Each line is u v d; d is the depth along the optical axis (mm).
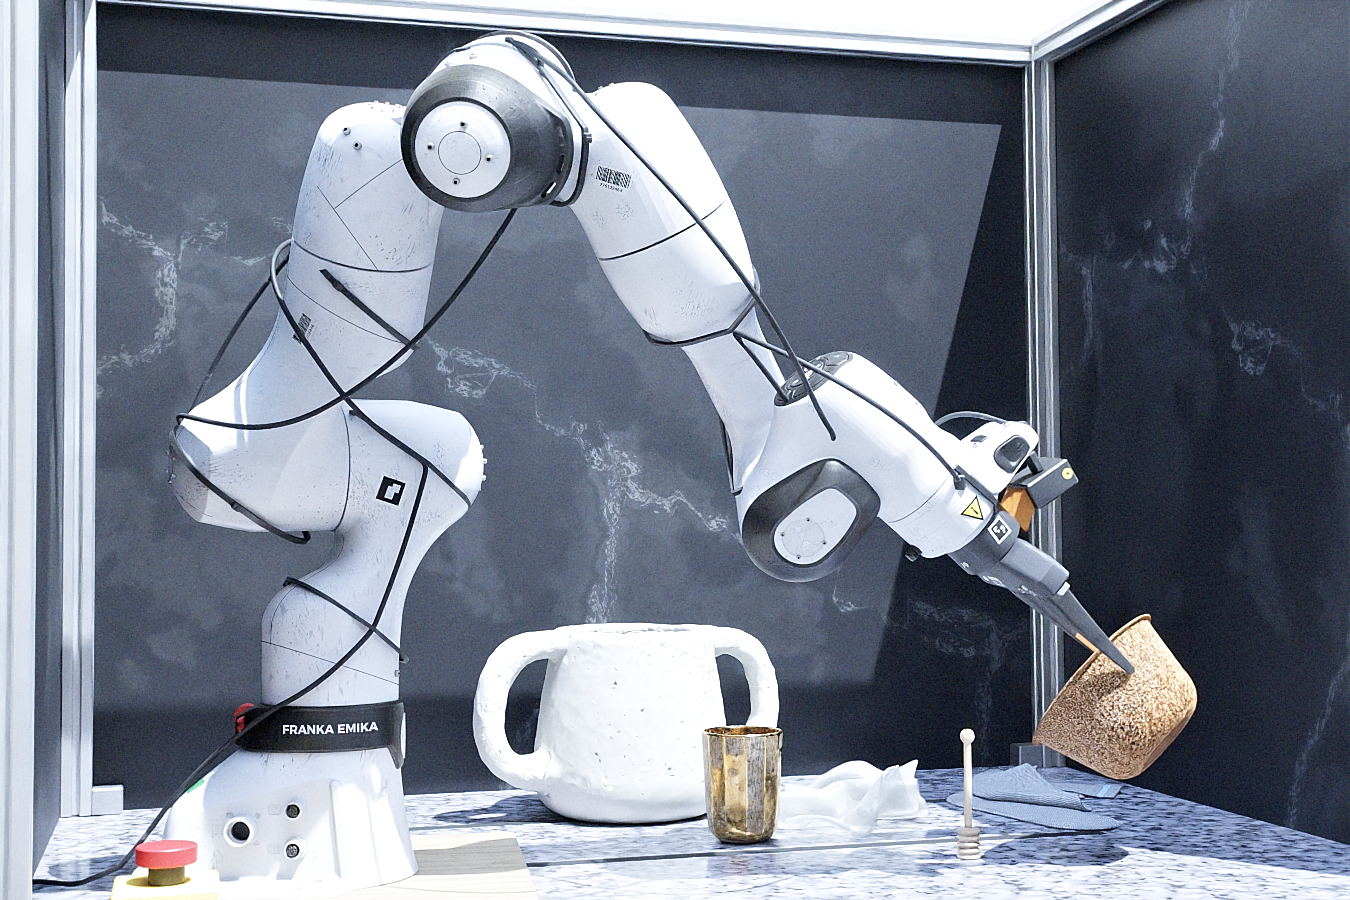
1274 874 1433
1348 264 1563
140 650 1811
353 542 1409
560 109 1249
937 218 2074
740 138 2011
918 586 2047
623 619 1950
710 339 1325
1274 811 1666
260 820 1355
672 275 1278
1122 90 1940
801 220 2027
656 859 1508
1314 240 1610
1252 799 1700
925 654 2046
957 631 2058
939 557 2056
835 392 1328
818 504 1339
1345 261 1567
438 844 1542
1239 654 1721
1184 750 1815
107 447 1810
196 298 1840
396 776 1411
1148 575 1883
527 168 1218
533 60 1269
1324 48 1598
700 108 1999
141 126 1833
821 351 2027
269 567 1849
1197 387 1793
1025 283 2098
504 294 1929
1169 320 1845
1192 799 1801
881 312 2049
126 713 1804
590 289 1956
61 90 1743
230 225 1853
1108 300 1967
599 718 1671
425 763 1884
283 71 1874
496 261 1928
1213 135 1768
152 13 1841
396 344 1349
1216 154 1763
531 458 1929
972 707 2059
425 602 1891
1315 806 1606
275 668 1385
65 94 1786
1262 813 1685
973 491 1359
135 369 1821
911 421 1345
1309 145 1618
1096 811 1744
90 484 1776
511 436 1924
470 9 1909
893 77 2066
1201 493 1786
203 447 1347
